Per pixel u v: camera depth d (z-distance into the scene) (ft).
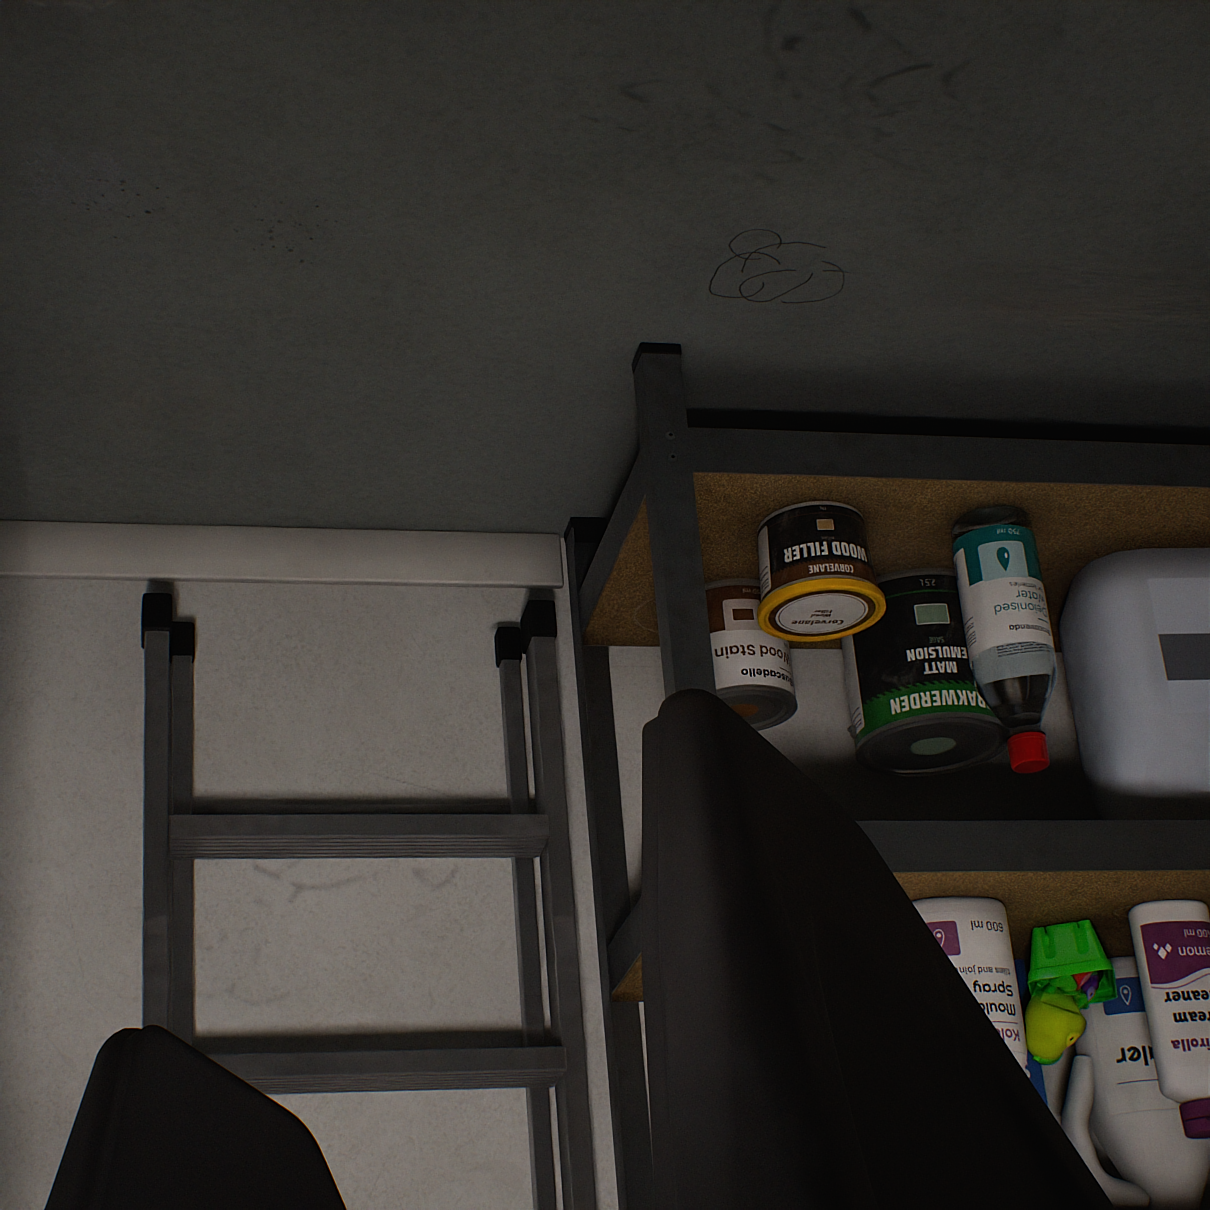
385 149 5.919
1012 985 6.434
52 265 6.264
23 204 6.009
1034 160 6.179
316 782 7.381
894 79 5.822
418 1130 6.968
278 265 6.346
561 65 5.672
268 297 6.483
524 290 6.551
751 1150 0.252
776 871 0.292
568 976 6.996
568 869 7.141
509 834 7.078
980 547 6.974
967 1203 0.284
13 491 7.357
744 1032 0.264
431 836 7.029
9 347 6.609
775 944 0.276
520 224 6.261
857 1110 0.274
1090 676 7.287
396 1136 6.947
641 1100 7.097
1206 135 6.138
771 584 6.871
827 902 0.300
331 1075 6.659
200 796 7.284
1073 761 7.965
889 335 6.920
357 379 6.911
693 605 6.498
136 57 5.523
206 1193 0.358
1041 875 6.398
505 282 6.507
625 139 5.959
